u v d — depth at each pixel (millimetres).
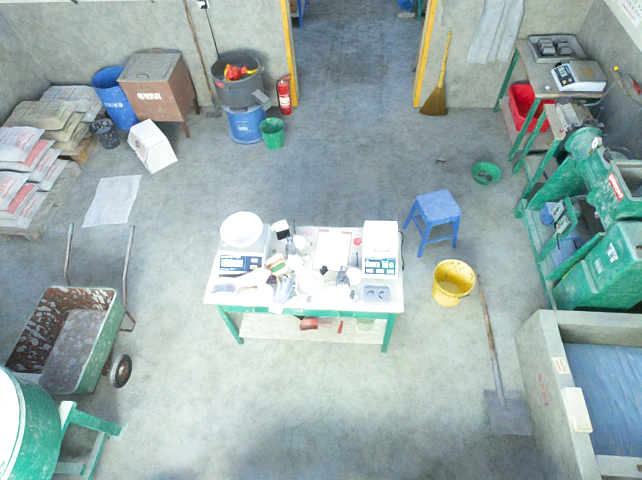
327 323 2814
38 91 4507
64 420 2137
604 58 3324
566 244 2956
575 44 3643
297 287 2346
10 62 4133
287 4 3849
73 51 4307
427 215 3058
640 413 2410
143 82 3860
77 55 4343
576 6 3559
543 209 3261
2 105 4058
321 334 2820
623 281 2295
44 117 3925
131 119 4455
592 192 2587
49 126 3926
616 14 3189
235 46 4118
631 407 2453
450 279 3185
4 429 1783
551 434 2327
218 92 3881
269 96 4590
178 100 4078
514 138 3907
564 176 3053
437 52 4006
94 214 3833
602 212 2497
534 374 2567
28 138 3602
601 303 2552
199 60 4281
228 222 2422
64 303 2942
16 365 2571
